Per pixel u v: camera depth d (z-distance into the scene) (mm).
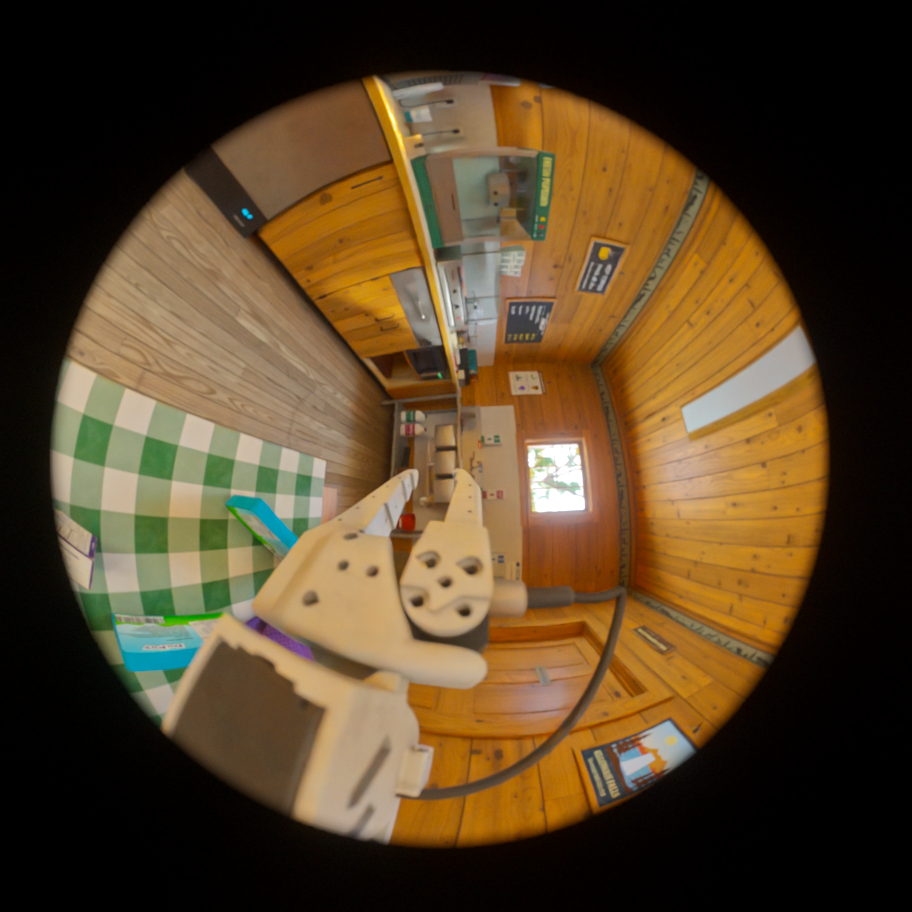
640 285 1042
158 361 312
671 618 850
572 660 955
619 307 1351
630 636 888
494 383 2492
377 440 2148
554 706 610
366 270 841
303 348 1076
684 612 827
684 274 670
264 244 578
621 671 644
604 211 597
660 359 1296
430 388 2123
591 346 1973
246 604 183
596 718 384
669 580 1153
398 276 899
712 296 516
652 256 742
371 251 735
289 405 1013
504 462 2248
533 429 2275
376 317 1185
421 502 2063
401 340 1419
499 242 1030
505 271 1077
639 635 846
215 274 419
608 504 1921
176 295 293
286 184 294
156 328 266
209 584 141
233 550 186
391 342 1435
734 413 587
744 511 532
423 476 2387
